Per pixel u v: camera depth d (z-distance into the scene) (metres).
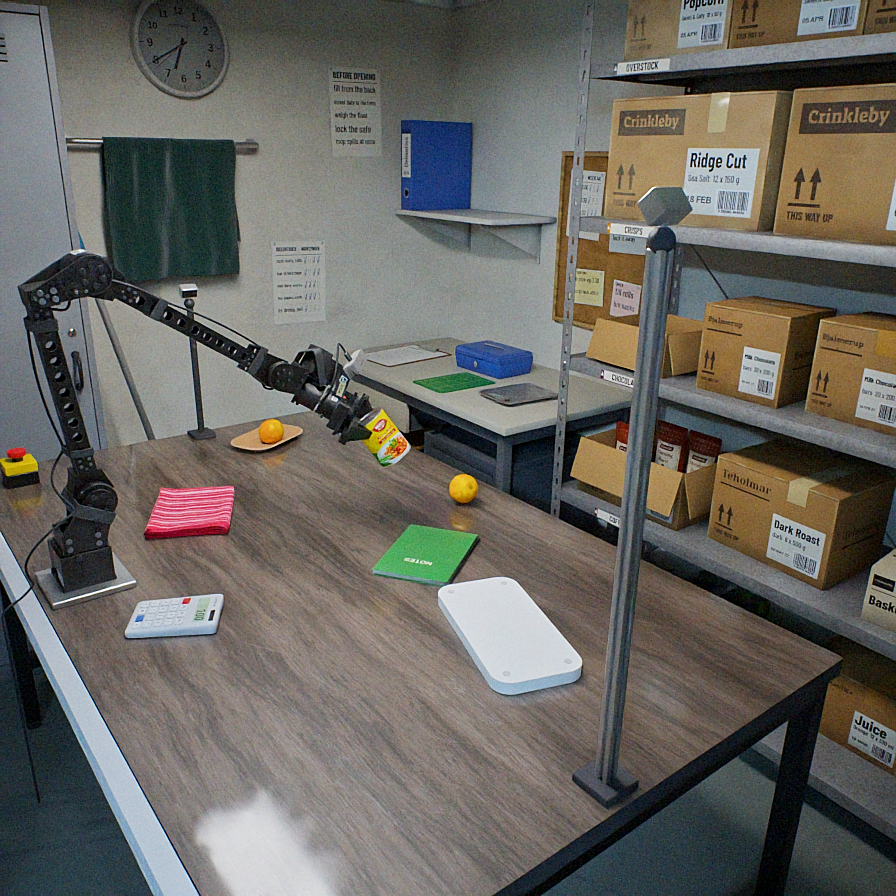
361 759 1.056
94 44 2.417
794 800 1.367
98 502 1.406
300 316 3.071
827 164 1.631
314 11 2.774
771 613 2.439
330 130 2.931
